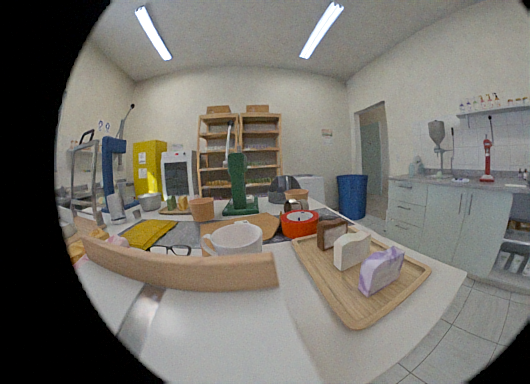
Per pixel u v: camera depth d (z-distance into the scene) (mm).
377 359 52
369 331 95
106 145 194
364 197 2519
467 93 938
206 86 1942
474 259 559
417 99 1615
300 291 182
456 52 873
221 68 2022
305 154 2750
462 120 1074
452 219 843
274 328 57
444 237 887
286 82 2558
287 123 2598
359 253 240
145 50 701
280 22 1329
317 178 2188
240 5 884
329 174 2962
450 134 1250
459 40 756
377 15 1151
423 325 76
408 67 1613
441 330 283
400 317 104
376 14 1137
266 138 2454
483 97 762
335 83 3000
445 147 1333
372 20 1261
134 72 891
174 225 336
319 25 1422
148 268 50
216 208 594
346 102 3117
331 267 237
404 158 1951
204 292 74
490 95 673
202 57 1588
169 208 451
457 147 1181
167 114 1648
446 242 857
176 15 563
